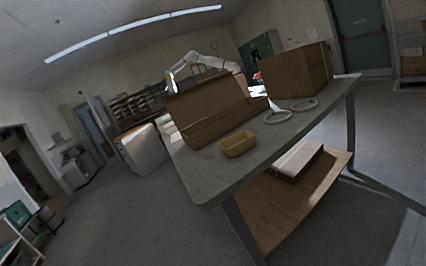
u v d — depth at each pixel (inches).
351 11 84.67
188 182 16.78
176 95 30.61
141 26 122.34
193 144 23.94
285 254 26.99
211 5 135.55
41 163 117.74
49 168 98.94
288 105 27.58
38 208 66.71
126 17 97.16
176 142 33.30
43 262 38.58
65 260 39.52
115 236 49.14
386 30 70.24
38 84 104.04
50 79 112.34
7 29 37.87
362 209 26.82
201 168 18.70
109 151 199.78
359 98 76.15
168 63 184.95
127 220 57.21
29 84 93.06
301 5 111.36
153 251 38.98
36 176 115.13
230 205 17.10
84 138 151.56
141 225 51.99
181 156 24.75
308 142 45.04
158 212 56.82
